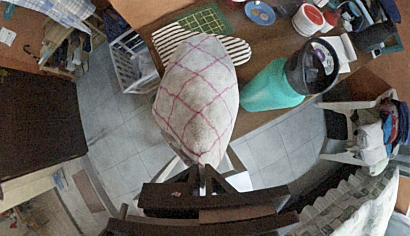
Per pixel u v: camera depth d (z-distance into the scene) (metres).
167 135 1.268
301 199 1.204
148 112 1.259
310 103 1.238
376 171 0.582
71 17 0.192
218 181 0.109
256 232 0.054
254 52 0.366
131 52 1.116
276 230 0.055
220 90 0.157
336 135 1.097
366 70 0.799
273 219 0.057
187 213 0.074
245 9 0.337
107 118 1.266
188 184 0.079
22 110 0.495
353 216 0.606
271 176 1.280
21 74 0.455
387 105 0.484
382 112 0.543
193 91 0.149
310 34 0.338
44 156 0.673
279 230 0.057
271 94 0.182
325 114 1.229
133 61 1.228
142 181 1.296
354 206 0.659
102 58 1.231
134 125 1.267
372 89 0.806
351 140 0.832
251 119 0.377
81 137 1.210
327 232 0.660
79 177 1.306
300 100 0.176
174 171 1.286
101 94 1.253
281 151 1.266
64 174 1.318
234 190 0.100
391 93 0.558
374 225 0.513
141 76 1.226
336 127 1.085
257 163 1.274
